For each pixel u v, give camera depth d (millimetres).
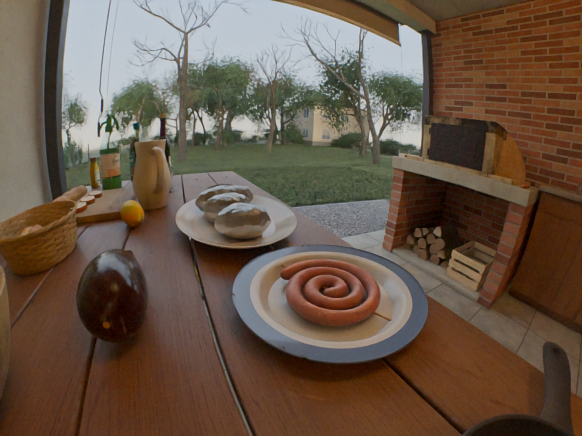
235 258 390
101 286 160
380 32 1936
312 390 169
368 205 3646
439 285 1564
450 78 1973
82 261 322
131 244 406
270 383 175
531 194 934
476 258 1874
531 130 1307
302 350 192
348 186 4799
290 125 24395
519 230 993
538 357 720
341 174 6344
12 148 685
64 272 280
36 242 245
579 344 682
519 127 1412
